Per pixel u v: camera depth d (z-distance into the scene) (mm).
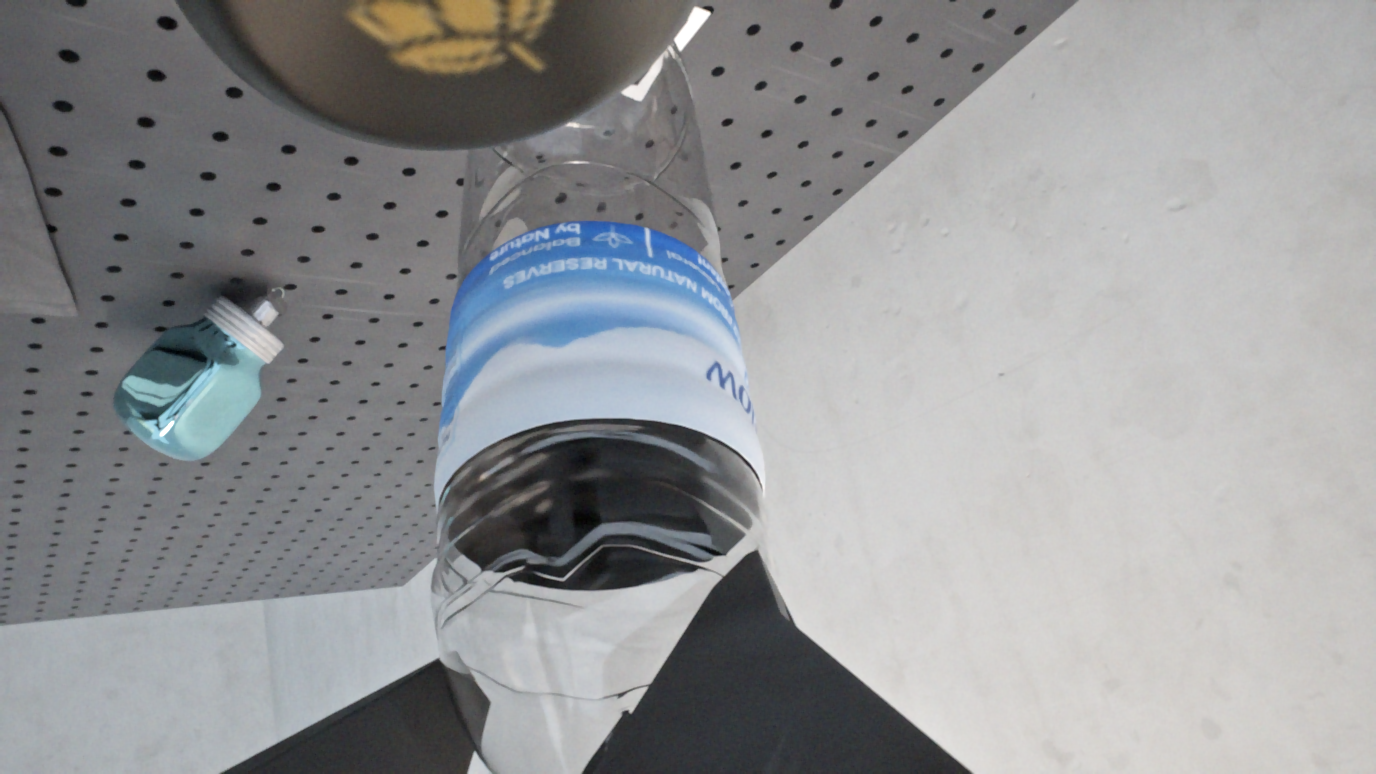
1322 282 450
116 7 294
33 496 597
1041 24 421
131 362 483
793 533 751
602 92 52
